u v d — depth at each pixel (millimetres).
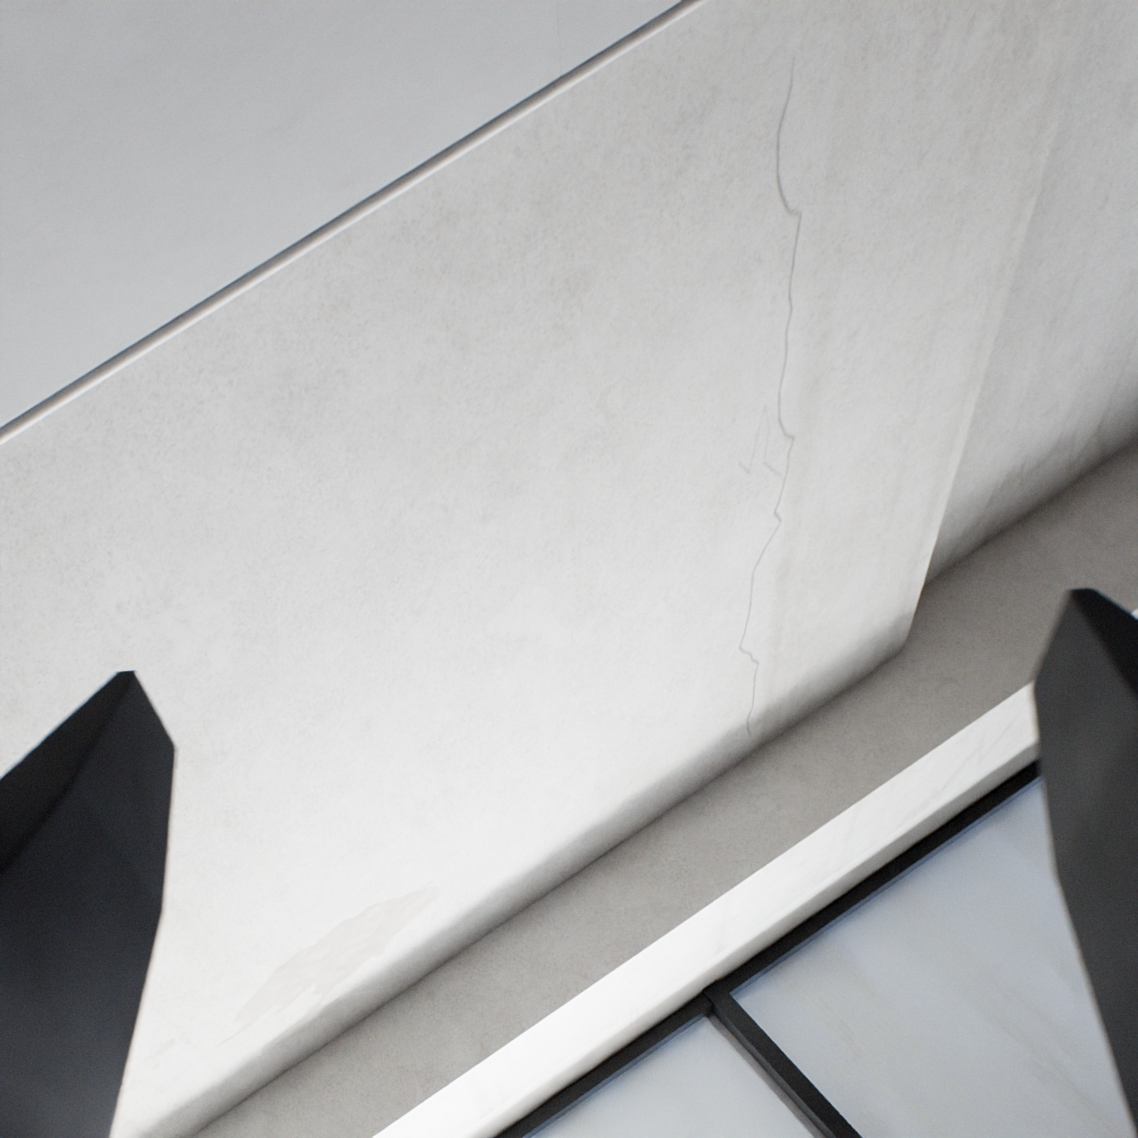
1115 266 1468
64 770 87
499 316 931
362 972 1616
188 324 790
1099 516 1816
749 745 1745
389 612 1114
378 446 962
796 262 1063
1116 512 1813
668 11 812
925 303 1206
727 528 1309
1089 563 1788
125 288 751
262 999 1523
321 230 793
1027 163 1132
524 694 1334
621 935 1699
